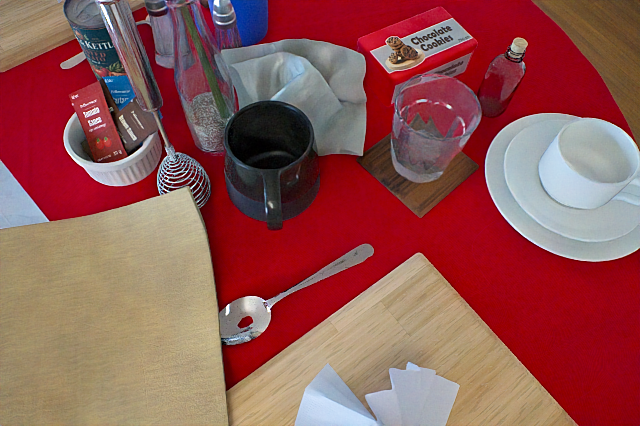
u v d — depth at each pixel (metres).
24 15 0.640
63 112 0.580
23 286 0.473
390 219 0.522
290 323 0.466
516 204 0.527
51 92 0.594
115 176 0.515
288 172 0.442
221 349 0.438
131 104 0.508
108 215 0.506
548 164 0.501
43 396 0.425
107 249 0.493
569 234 0.490
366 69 0.594
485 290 0.487
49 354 0.442
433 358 0.442
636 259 0.506
